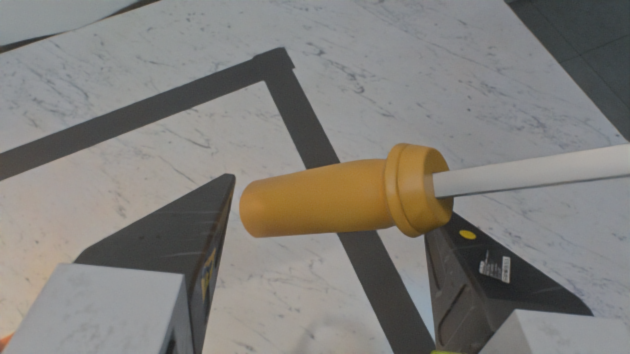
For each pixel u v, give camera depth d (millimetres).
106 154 450
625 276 373
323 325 366
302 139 447
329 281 382
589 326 80
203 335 105
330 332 364
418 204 100
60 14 507
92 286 71
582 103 451
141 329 66
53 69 503
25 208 427
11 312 383
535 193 409
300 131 451
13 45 655
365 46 497
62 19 513
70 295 69
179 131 458
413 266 385
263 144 446
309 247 396
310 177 123
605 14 1681
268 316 371
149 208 421
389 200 101
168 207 111
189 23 526
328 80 479
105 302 69
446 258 115
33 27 514
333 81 478
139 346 64
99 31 527
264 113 463
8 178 442
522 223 397
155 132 459
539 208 403
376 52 493
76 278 72
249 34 513
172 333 73
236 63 495
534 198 407
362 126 451
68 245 408
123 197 427
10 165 449
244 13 529
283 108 464
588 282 372
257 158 440
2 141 463
